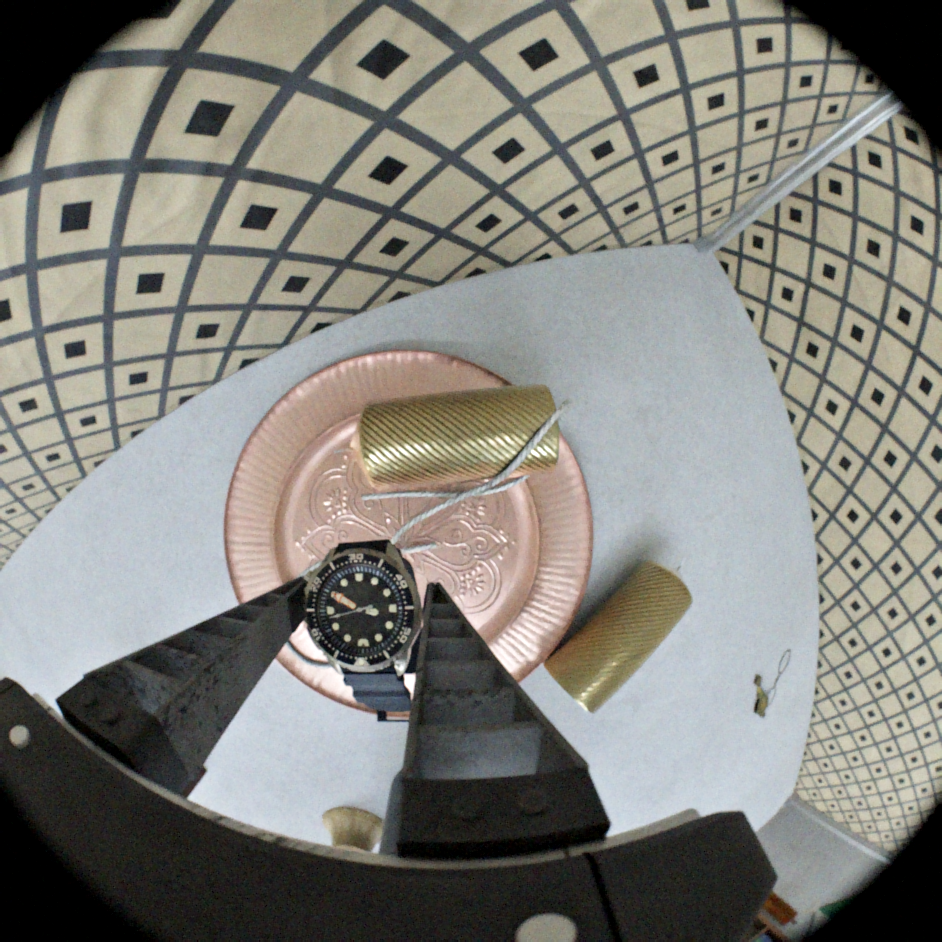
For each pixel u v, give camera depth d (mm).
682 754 325
